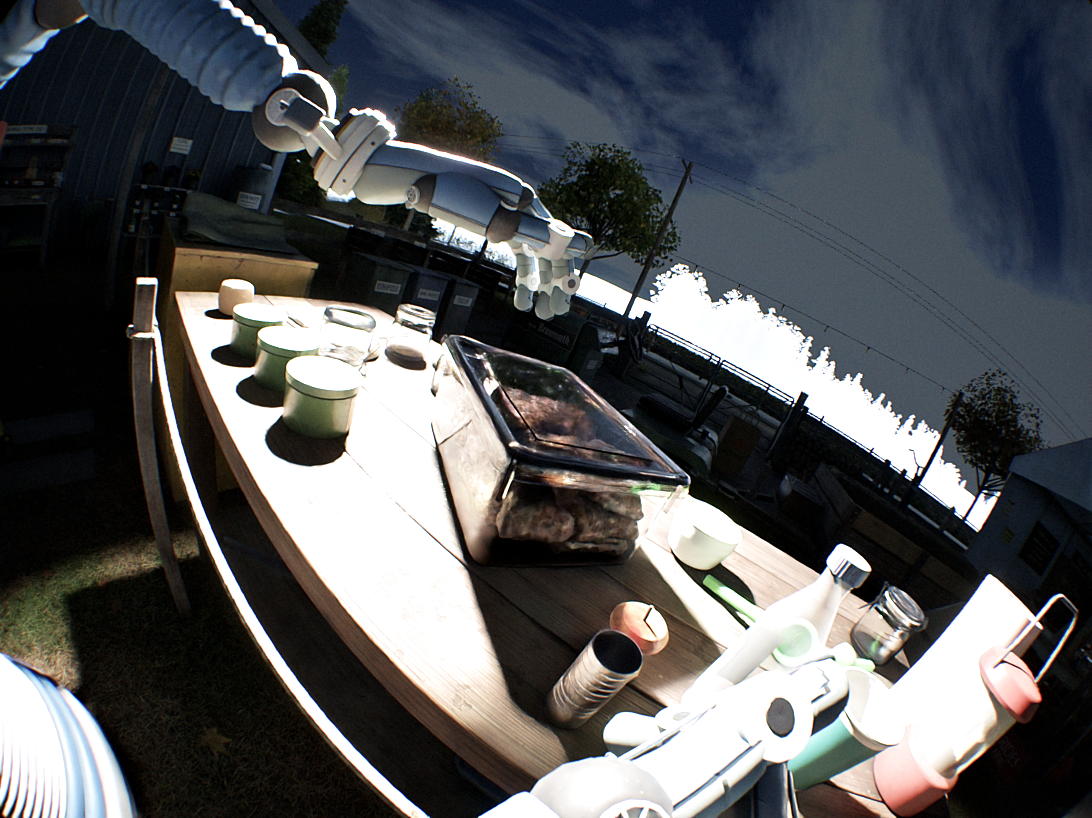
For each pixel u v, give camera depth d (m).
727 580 0.510
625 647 0.237
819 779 0.172
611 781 0.058
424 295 3.806
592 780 0.059
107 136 1.434
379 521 0.359
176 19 0.085
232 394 0.412
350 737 0.532
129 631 0.499
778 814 0.057
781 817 0.055
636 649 0.230
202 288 0.773
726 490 2.591
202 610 0.728
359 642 0.250
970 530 4.051
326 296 4.343
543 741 0.214
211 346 0.485
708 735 0.074
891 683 0.351
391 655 0.234
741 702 0.078
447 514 0.419
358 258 3.220
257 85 0.176
